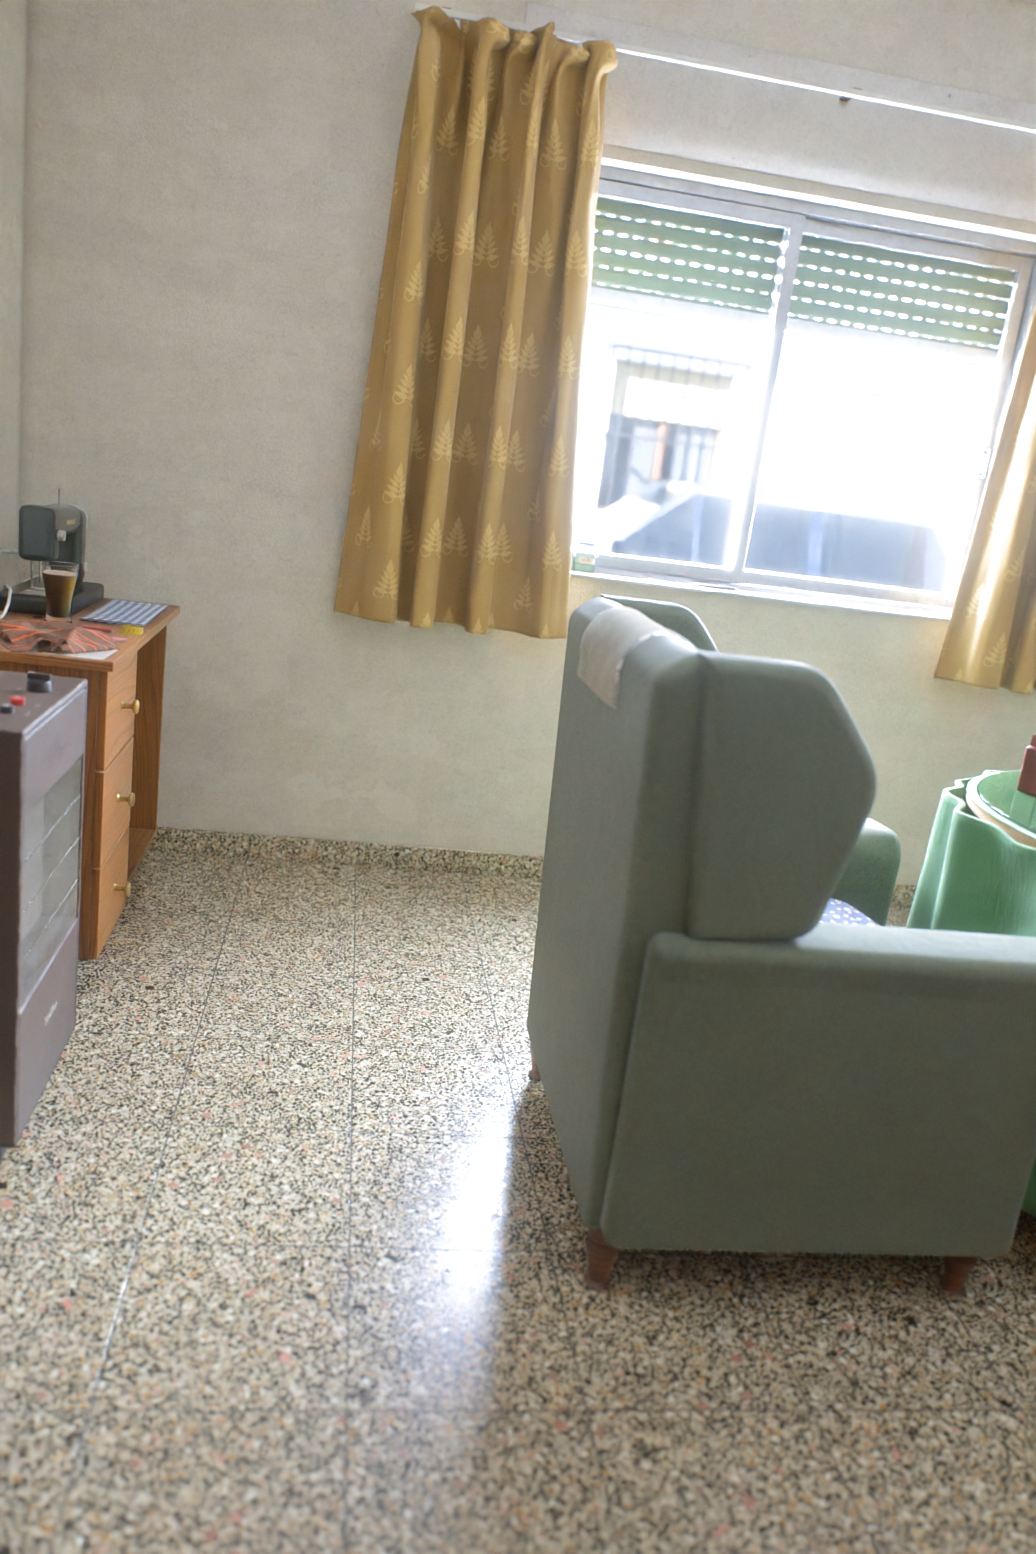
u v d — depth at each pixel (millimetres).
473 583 3209
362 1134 2156
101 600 3100
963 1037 1738
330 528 3285
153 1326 1631
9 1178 1903
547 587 3270
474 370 3179
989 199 3278
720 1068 1696
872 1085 1740
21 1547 1290
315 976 2774
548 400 3219
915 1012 1715
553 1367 1653
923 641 3615
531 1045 2348
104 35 2892
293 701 3403
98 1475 1390
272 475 3225
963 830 2122
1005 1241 1853
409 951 2985
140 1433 1455
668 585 3441
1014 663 3557
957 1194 1815
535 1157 2156
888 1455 1576
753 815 1606
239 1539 1333
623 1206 1738
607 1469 1494
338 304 3130
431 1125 2215
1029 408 3343
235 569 3280
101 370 3096
